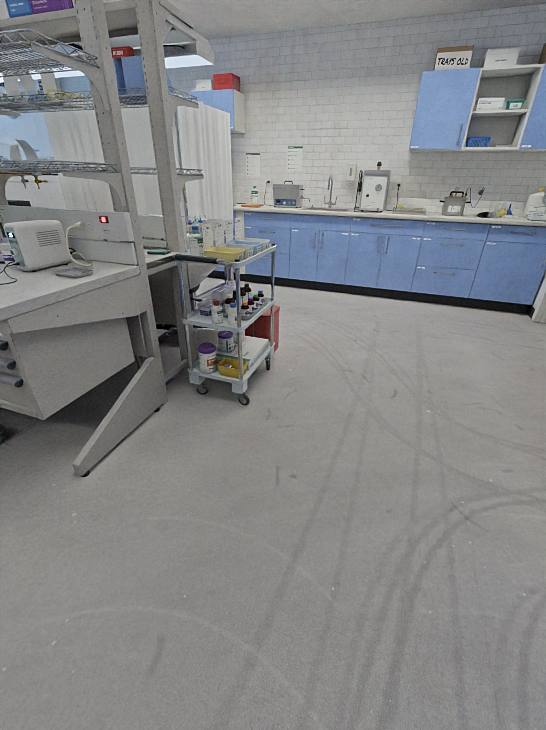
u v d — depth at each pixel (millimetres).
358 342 2897
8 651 975
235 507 1418
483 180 3643
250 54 3826
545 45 2986
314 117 3894
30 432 1804
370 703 893
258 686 919
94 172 1330
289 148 4118
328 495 1482
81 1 1205
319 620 1060
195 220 2367
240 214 4088
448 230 3451
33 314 1182
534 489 1533
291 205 4045
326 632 1032
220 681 926
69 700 887
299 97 3856
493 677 946
